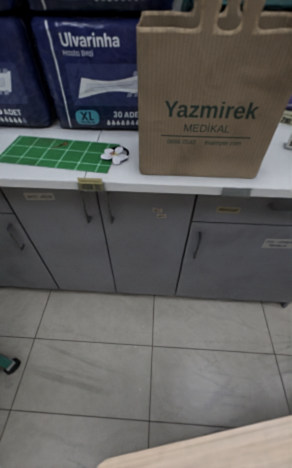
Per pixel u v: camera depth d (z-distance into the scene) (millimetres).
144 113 517
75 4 562
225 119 518
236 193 625
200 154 586
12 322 1271
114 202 786
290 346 1191
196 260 1014
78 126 785
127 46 615
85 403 1046
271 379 1101
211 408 1033
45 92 749
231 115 511
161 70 456
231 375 1112
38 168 664
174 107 506
